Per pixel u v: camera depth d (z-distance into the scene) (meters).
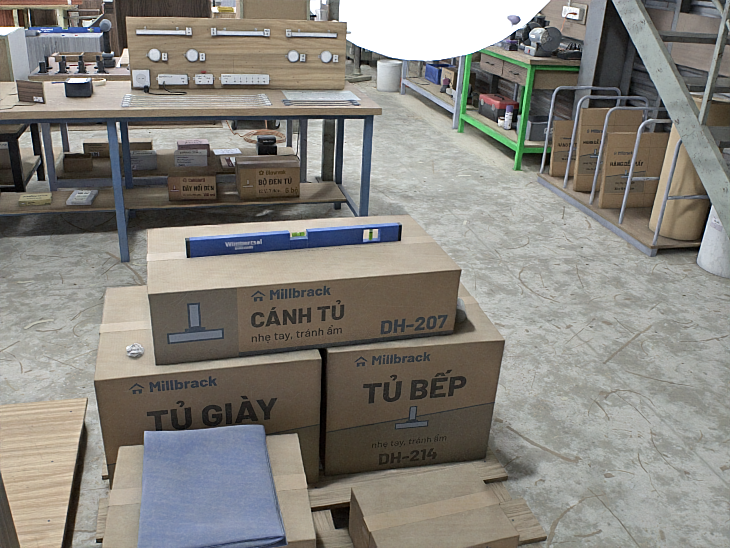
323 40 3.629
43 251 3.478
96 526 1.854
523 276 3.507
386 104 7.364
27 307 2.940
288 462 1.552
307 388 1.767
